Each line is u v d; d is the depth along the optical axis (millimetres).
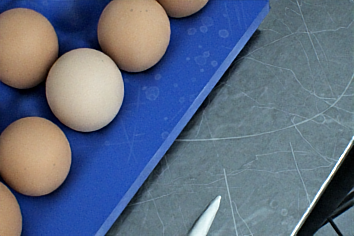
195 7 436
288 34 478
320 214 913
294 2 489
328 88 463
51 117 419
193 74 431
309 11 487
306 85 463
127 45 406
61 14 465
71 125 400
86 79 383
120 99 401
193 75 430
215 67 433
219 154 439
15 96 423
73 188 397
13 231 358
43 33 401
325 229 1252
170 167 434
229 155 439
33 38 396
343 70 469
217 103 454
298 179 435
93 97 385
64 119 396
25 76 404
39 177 373
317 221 939
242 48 471
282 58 470
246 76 463
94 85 384
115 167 403
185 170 434
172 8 433
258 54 470
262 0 456
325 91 462
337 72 468
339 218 1262
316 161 441
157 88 425
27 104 408
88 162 404
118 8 407
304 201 430
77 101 384
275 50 472
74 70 384
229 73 463
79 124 396
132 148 409
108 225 396
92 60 388
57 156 377
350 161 760
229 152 440
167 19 419
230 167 436
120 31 404
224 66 440
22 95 422
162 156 421
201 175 433
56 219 389
